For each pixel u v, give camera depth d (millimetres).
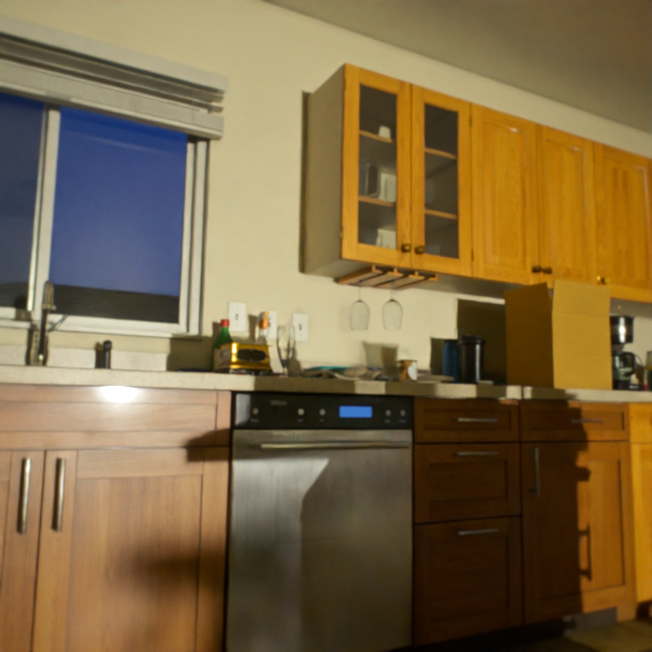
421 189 2450
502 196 2655
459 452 2001
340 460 1834
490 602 2061
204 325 2315
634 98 3311
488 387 2099
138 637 1537
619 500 2404
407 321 2753
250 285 2418
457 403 2068
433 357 2801
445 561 1992
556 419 2288
